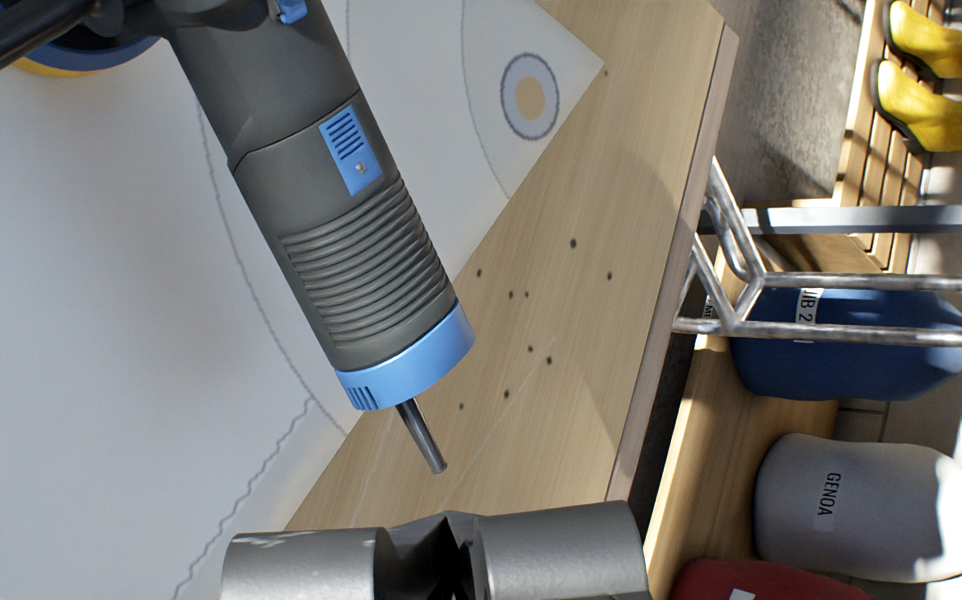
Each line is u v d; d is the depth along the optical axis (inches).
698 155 27.67
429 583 7.01
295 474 19.31
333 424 19.87
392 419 20.87
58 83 15.90
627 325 25.79
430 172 21.29
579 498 24.81
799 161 94.26
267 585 5.38
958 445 83.12
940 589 79.84
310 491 19.57
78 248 16.28
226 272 18.18
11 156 15.44
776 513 79.38
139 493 17.15
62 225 16.08
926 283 62.06
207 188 17.85
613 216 25.29
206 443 18.02
